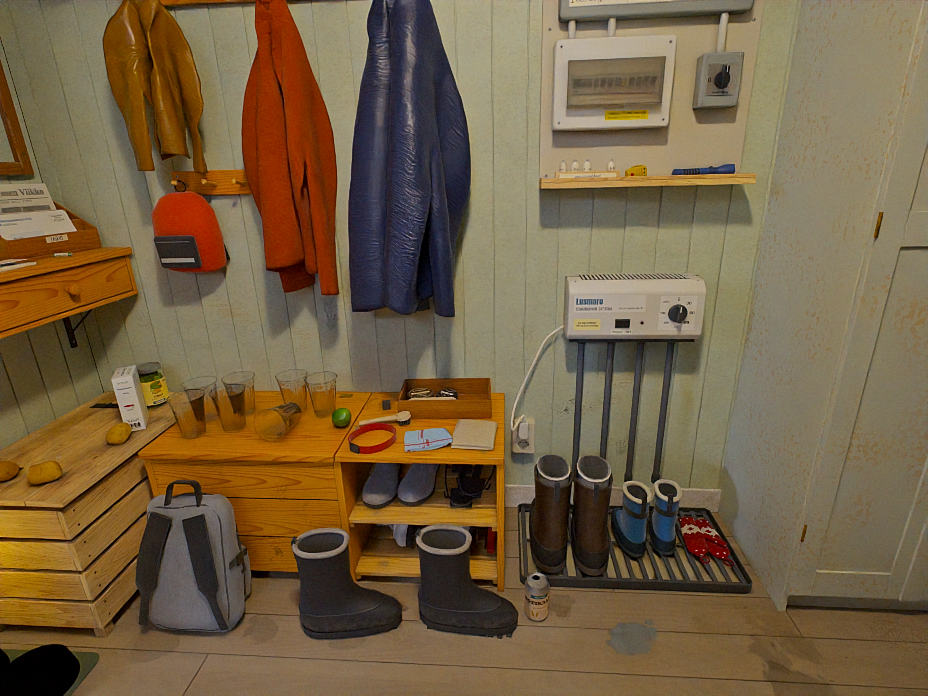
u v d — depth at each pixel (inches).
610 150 54.53
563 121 51.92
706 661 48.21
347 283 62.39
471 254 60.06
